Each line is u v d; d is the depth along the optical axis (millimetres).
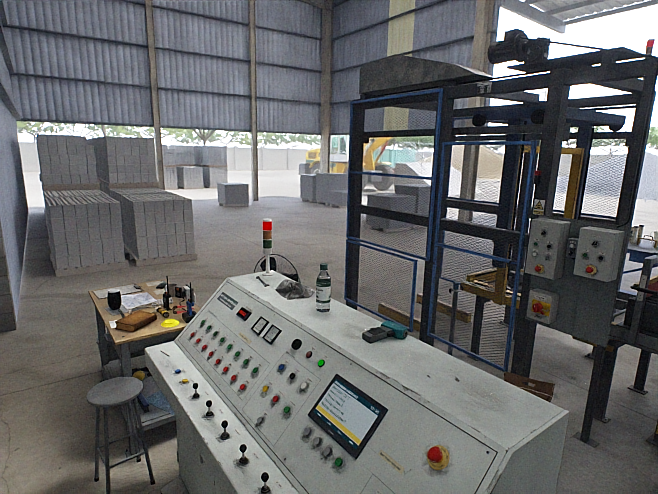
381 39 14551
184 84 14200
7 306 4328
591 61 2737
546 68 2981
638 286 2697
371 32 14928
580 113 3128
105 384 2339
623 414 3161
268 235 2331
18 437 2781
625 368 3854
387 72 4028
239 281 2268
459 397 1222
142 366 3341
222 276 6431
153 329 2592
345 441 1260
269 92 15956
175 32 13732
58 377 3516
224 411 1626
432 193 3645
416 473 1092
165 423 2729
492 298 3626
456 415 1137
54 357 3850
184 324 2675
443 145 3496
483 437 1056
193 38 14076
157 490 2371
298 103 16731
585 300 2716
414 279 3943
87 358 3843
